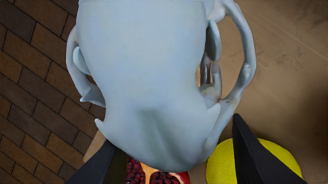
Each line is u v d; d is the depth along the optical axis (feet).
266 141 1.022
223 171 0.980
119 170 0.472
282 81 1.014
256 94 1.060
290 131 1.072
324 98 0.991
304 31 0.934
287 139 1.087
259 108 1.076
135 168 1.159
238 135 0.488
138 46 0.358
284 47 0.971
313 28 0.923
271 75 1.018
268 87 1.037
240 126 0.490
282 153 0.984
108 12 0.355
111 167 0.426
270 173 0.391
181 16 0.360
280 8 0.932
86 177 0.394
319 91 0.988
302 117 1.039
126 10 0.349
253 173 0.418
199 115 0.394
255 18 0.966
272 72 1.013
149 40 0.356
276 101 1.047
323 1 0.888
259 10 0.953
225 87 1.088
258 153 0.427
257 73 1.031
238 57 1.031
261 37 0.982
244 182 0.466
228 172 0.969
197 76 1.106
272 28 0.961
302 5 0.909
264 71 1.021
